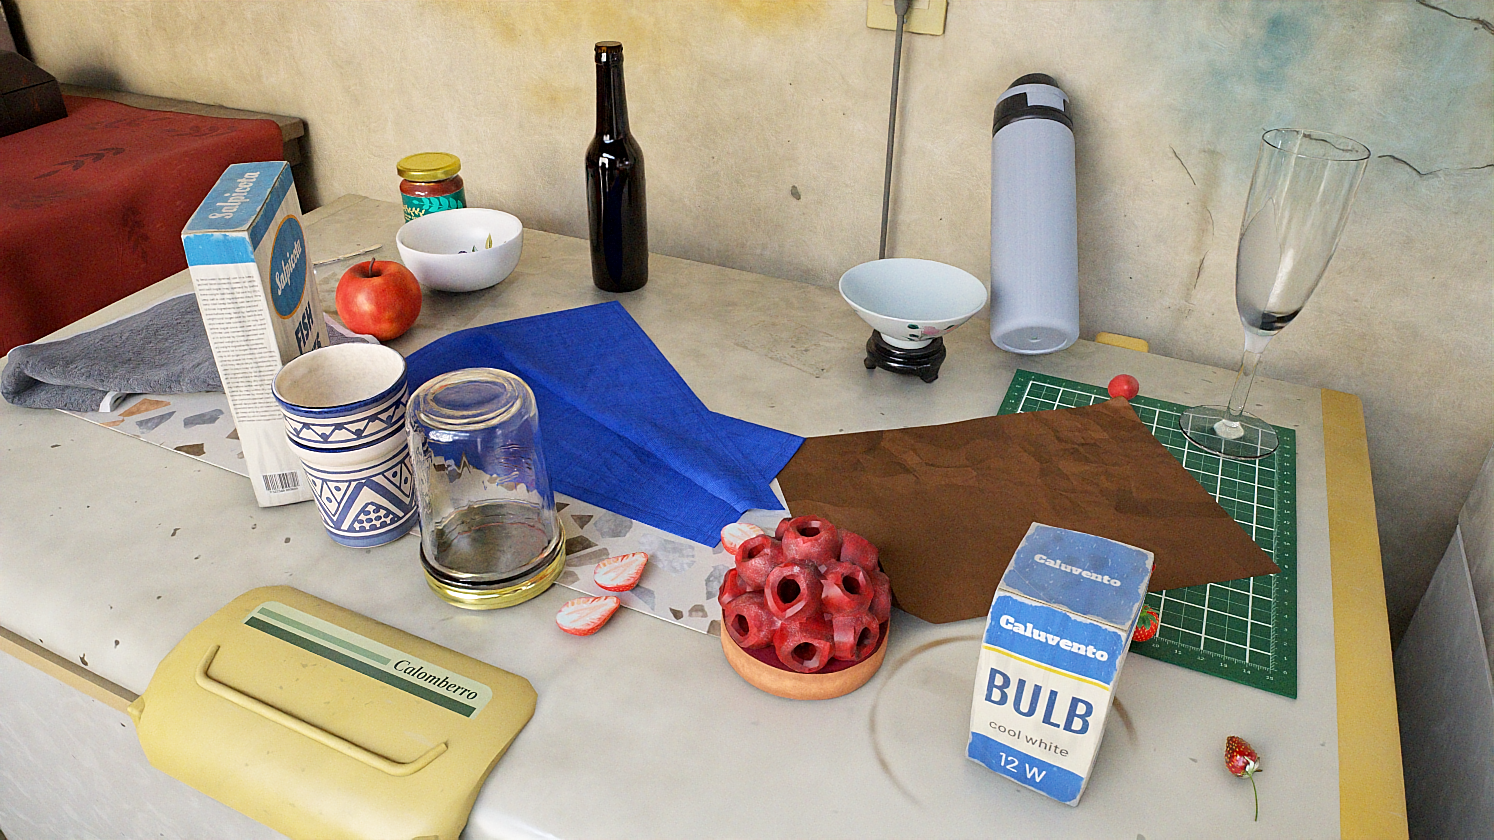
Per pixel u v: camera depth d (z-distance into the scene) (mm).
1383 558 1027
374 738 528
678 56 1079
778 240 1140
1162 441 773
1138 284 996
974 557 657
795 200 1107
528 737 537
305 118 1344
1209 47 867
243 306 616
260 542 667
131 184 1122
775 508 696
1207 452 761
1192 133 907
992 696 490
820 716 551
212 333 622
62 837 856
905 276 882
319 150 1362
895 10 938
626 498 707
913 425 793
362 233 1105
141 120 1309
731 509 698
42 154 1201
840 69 1014
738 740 537
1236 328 977
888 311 869
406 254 945
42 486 715
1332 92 844
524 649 591
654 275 1020
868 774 520
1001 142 898
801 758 528
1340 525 691
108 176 1138
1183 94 894
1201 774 519
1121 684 571
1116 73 909
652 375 851
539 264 1039
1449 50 793
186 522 683
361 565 650
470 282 954
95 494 708
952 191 1028
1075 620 446
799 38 1015
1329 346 948
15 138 1256
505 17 1142
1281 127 874
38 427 779
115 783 719
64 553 655
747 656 557
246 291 612
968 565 650
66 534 671
